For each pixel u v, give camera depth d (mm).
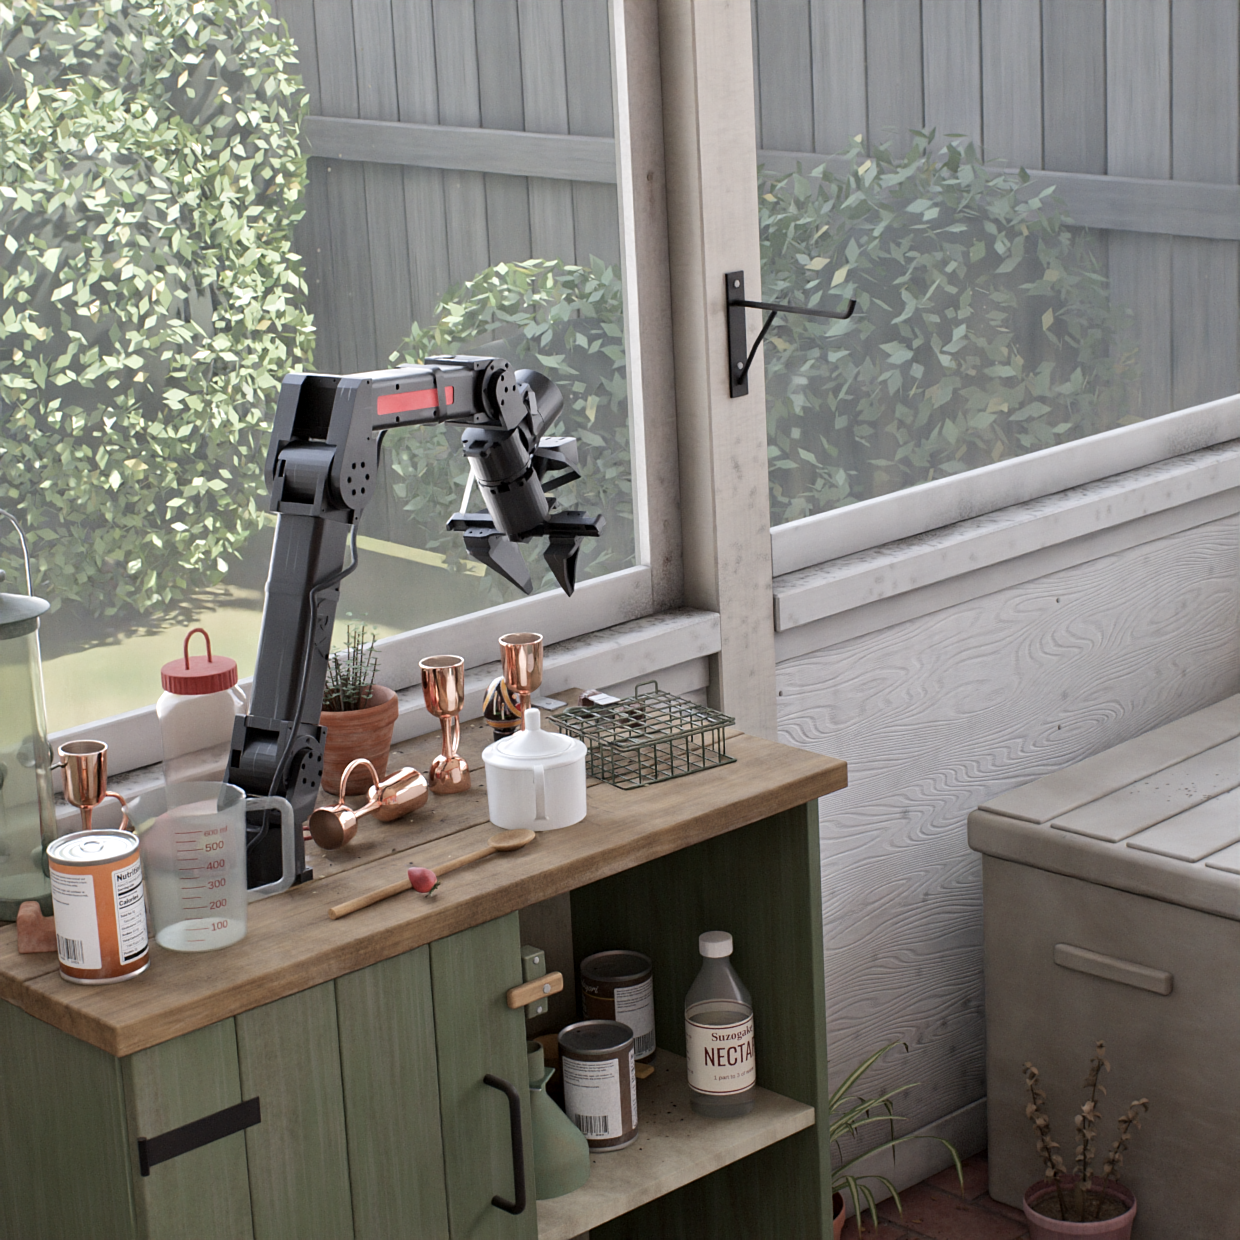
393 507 3195
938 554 3650
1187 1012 3507
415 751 3083
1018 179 5425
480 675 3226
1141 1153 3602
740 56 3305
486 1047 2727
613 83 3361
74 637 2950
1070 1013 3633
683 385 3381
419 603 3239
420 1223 2706
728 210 3329
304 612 2709
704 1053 3045
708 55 3272
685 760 3002
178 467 6270
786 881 3042
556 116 6358
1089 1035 3620
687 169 3303
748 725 3479
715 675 3443
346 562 3164
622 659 3320
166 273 6123
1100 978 3588
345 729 2918
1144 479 3922
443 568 3255
